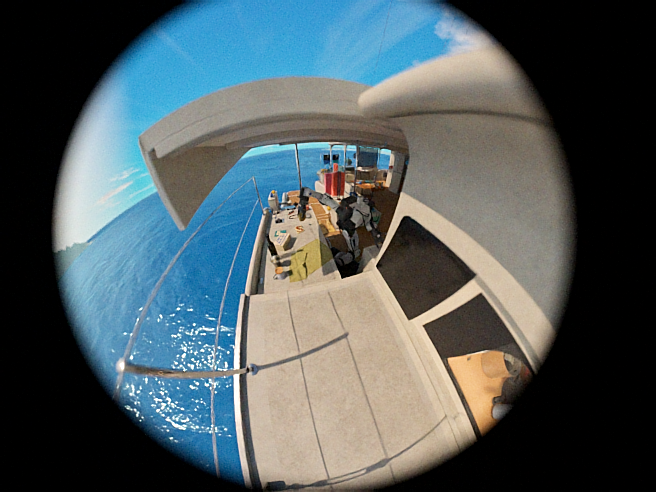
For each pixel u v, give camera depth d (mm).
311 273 1048
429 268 383
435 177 306
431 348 328
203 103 161
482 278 168
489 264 151
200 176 464
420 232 421
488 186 136
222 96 170
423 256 414
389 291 679
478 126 80
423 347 362
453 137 165
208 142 424
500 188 104
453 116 110
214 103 174
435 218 343
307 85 207
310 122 512
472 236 207
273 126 502
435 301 339
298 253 1237
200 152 440
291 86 202
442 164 259
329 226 3198
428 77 66
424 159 322
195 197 433
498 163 86
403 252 538
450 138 176
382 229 2986
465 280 224
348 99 244
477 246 191
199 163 445
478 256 187
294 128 637
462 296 247
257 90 189
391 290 651
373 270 866
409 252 497
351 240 1507
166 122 140
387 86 142
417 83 88
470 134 114
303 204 1101
